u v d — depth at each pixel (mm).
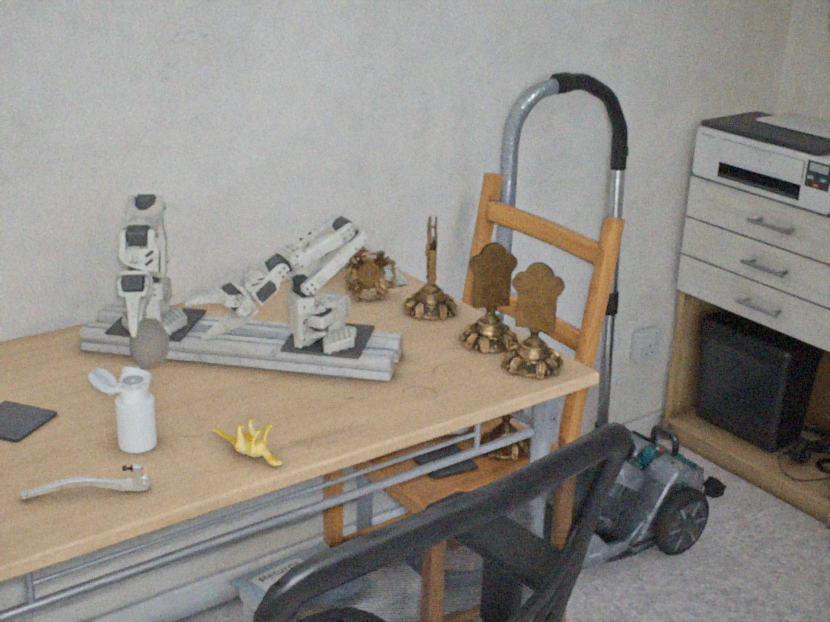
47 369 1912
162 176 2117
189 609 2482
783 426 3050
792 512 2946
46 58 1918
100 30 1957
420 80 2397
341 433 1735
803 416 3095
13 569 1406
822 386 3185
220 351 1939
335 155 2332
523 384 1910
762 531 2860
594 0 2615
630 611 2544
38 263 2030
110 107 2013
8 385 1853
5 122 1913
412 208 2499
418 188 2491
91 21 1942
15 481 1580
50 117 1955
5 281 2005
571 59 2634
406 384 1898
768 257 2827
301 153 2281
